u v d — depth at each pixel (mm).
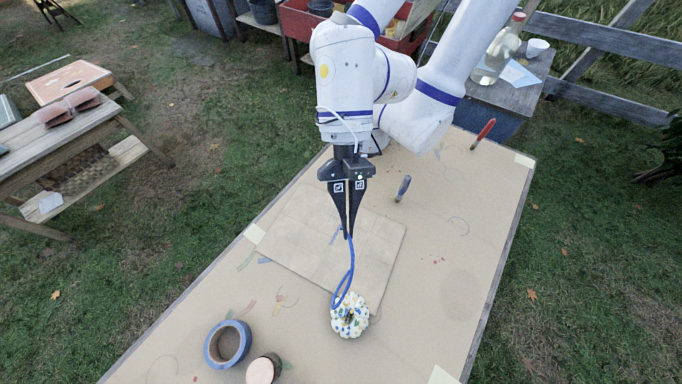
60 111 1237
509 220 739
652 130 1918
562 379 1077
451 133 952
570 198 1596
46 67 2688
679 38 2358
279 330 591
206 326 600
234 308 621
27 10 3624
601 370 1090
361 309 564
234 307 622
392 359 554
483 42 514
